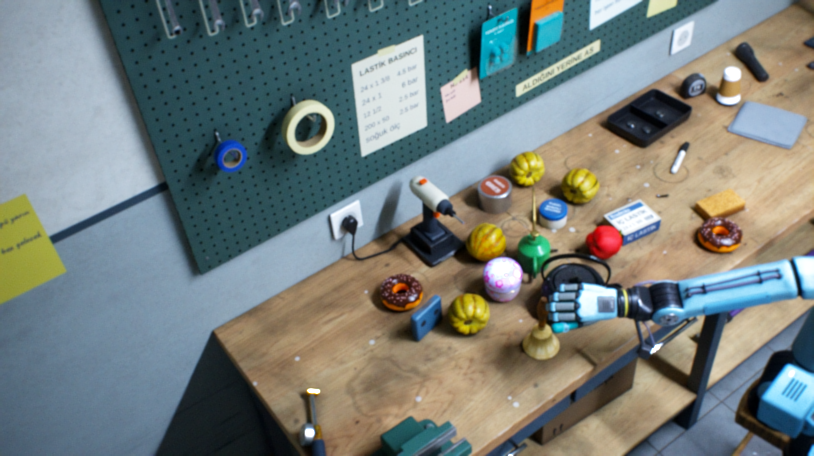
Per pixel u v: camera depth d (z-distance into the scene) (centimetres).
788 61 262.3
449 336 194.7
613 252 204.2
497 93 214.3
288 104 175.5
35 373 176.7
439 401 182.2
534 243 202.0
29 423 183.1
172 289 187.0
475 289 204.5
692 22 253.0
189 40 153.6
